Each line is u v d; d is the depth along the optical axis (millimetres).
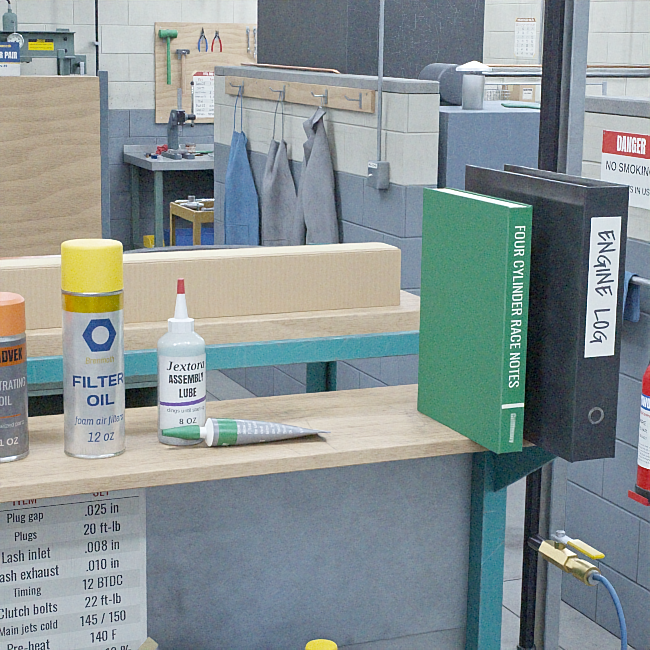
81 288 1513
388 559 1933
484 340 1603
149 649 1821
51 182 4903
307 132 6308
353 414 1748
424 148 5676
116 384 1546
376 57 6567
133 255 1840
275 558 1868
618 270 1539
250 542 1850
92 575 1774
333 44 6636
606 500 4481
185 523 1811
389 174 5770
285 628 1892
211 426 1588
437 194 1685
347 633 1930
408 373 5832
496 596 1974
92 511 1759
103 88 4912
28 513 1729
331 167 6223
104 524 1768
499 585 1973
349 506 1896
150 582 1807
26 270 1737
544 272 1588
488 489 1938
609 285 1538
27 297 1743
